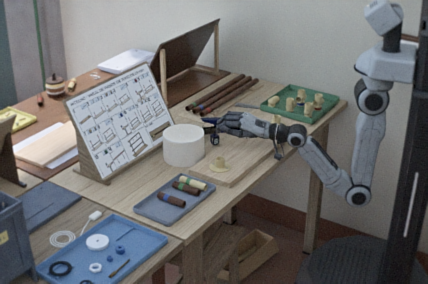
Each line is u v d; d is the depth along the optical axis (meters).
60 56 3.716
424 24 2.062
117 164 2.156
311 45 2.704
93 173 2.118
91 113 2.113
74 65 3.673
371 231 2.920
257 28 2.830
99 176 2.090
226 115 2.264
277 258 2.989
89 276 1.680
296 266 2.931
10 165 2.079
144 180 2.133
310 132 2.438
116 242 1.818
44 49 3.779
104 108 2.159
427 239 2.751
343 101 2.697
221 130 2.266
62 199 2.000
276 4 2.719
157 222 1.913
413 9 2.361
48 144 2.332
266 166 2.208
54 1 3.549
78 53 3.609
